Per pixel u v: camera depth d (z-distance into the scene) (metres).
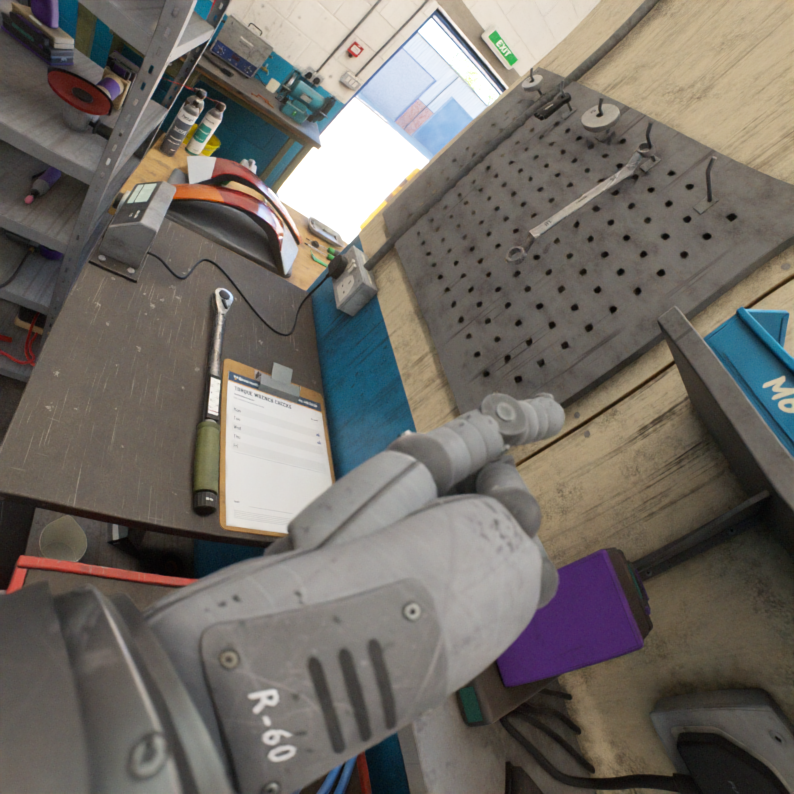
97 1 0.532
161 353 0.632
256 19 2.079
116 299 0.616
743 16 0.440
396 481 0.085
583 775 0.306
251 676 0.053
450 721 0.253
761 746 0.229
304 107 2.218
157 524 0.475
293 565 0.068
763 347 0.199
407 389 0.707
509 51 2.452
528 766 0.270
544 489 0.474
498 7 2.251
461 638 0.067
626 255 0.460
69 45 0.852
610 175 0.506
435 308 0.691
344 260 0.901
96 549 0.927
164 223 0.816
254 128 2.683
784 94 0.377
